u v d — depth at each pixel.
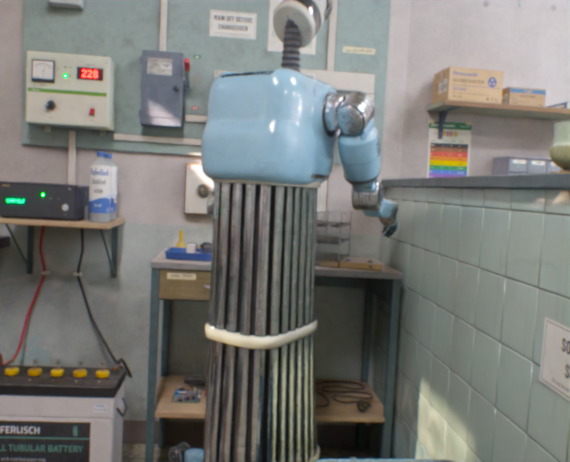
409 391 2.105
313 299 1.745
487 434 1.468
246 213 1.537
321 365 2.600
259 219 1.523
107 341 2.511
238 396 1.566
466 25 2.543
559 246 1.182
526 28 2.566
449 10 2.531
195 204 2.447
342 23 2.476
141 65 2.419
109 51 2.403
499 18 2.553
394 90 2.537
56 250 2.464
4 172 2.422
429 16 2.526
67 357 2.501
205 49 2.436
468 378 1.598
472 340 1.583
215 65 2.444
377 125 2.522
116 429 1.992
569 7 2.576
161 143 2.449
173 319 2.528
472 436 1.556
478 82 2.373
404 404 2.156
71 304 2.486
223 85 1.558
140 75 2.421
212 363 1.615
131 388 2.535
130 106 2.427
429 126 2.560
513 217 1.381
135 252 2.493
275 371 1.578
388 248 2.467
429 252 1.955
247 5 2.437
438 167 2.578
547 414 1.200
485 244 1.527
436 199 1.910
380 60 2.502
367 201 1.790
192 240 2.510
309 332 1.712
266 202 1.520
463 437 1.615
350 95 1.643
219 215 1.605
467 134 2.578
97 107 2.290
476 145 2.586
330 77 2.411
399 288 2.155
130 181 2.469
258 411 1.559
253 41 2.450
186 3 2.416
